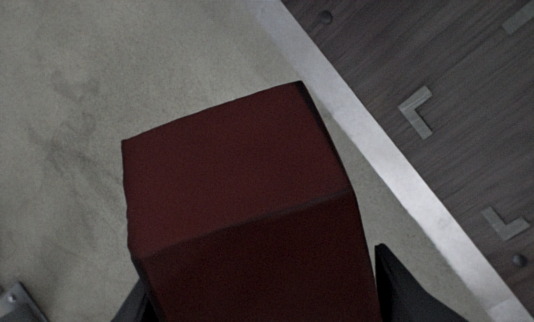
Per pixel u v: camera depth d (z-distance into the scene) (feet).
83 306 5.863
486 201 1.605
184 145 0.611
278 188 0.535
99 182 5.336
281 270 0.542
